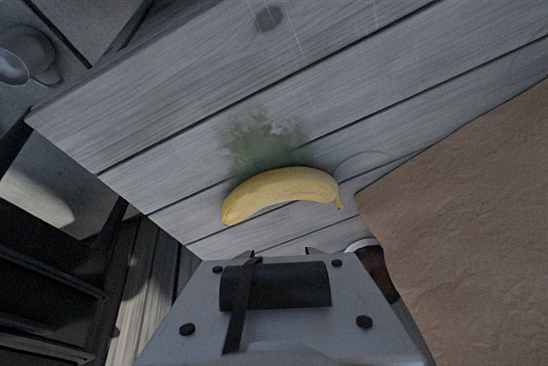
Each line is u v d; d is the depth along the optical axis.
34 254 0.657
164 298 0.885
